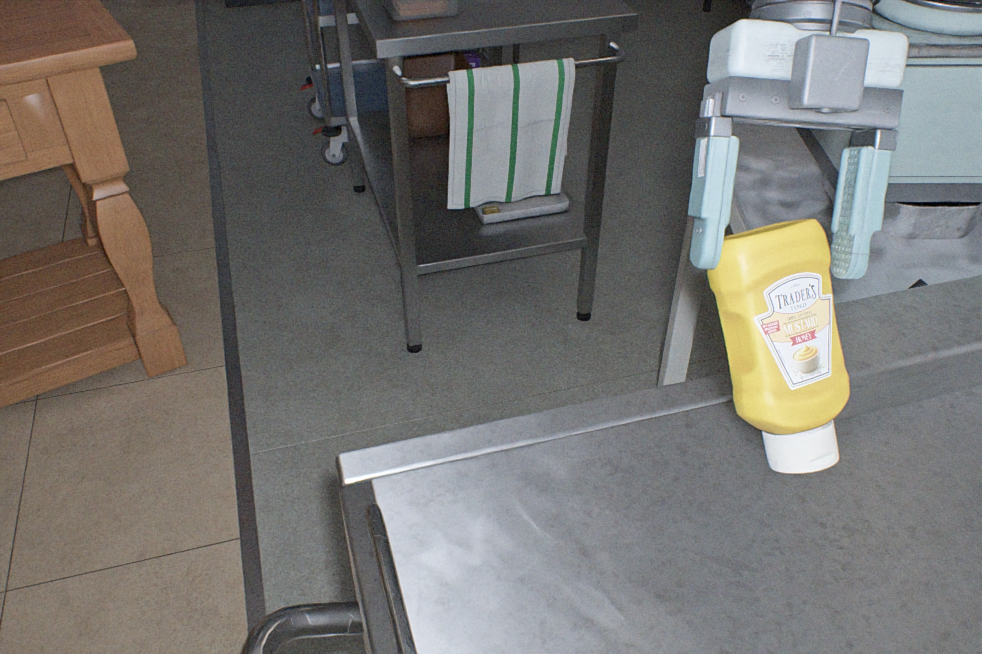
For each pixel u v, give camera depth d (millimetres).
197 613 1758
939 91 896
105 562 1852
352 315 2516
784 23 449
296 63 3953
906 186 978
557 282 2646
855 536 643
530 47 4113
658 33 4260
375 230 2869
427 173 2584
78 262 2507
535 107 1913
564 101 1919
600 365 2351
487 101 1869
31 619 1746
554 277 2666
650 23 4366
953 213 1000
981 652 571
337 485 2020
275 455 2092
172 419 2185
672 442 717
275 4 4563
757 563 624
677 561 626
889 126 459
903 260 990
